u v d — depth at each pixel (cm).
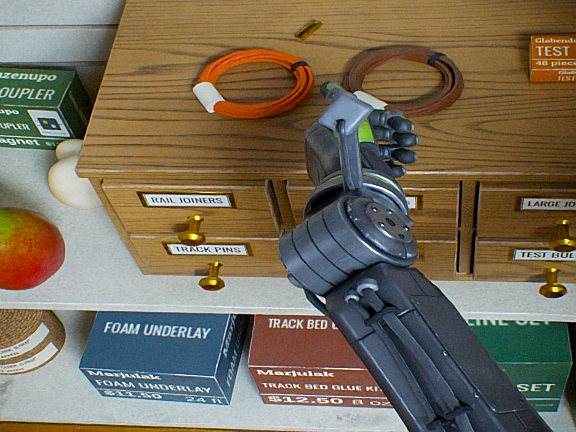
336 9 107.8
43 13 122.1
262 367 141.2
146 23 109.1
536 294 112.2
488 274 109.2
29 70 127.1
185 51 105.9
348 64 102.6
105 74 104.8
